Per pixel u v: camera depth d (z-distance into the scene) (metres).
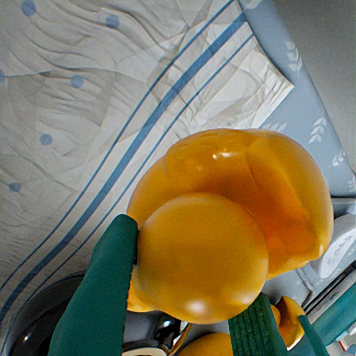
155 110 0.160
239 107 0.192
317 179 0.097
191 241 0.080
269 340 0.112
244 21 0.149
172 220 0.082
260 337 0.115
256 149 0.098
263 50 0.173
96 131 0.146
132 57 0.130
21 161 0.127
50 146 0.132
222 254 0.082
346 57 0.386
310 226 0.091
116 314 0.064
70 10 0.098
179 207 0.084
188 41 0.141
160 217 0.084
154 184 0.109
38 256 0.170
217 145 0.102
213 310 0.088
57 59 0.108
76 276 0.167
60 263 0.186
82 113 0.133
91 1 0.100
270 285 0.409
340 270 0.532
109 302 0.064
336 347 0.605
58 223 0.166
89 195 0.169
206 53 0.152
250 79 0.180
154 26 0.125
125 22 0.115
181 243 0.080
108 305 0.064
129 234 0.085
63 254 0.183
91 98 0.131
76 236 0.181
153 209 0.106
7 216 0.140
